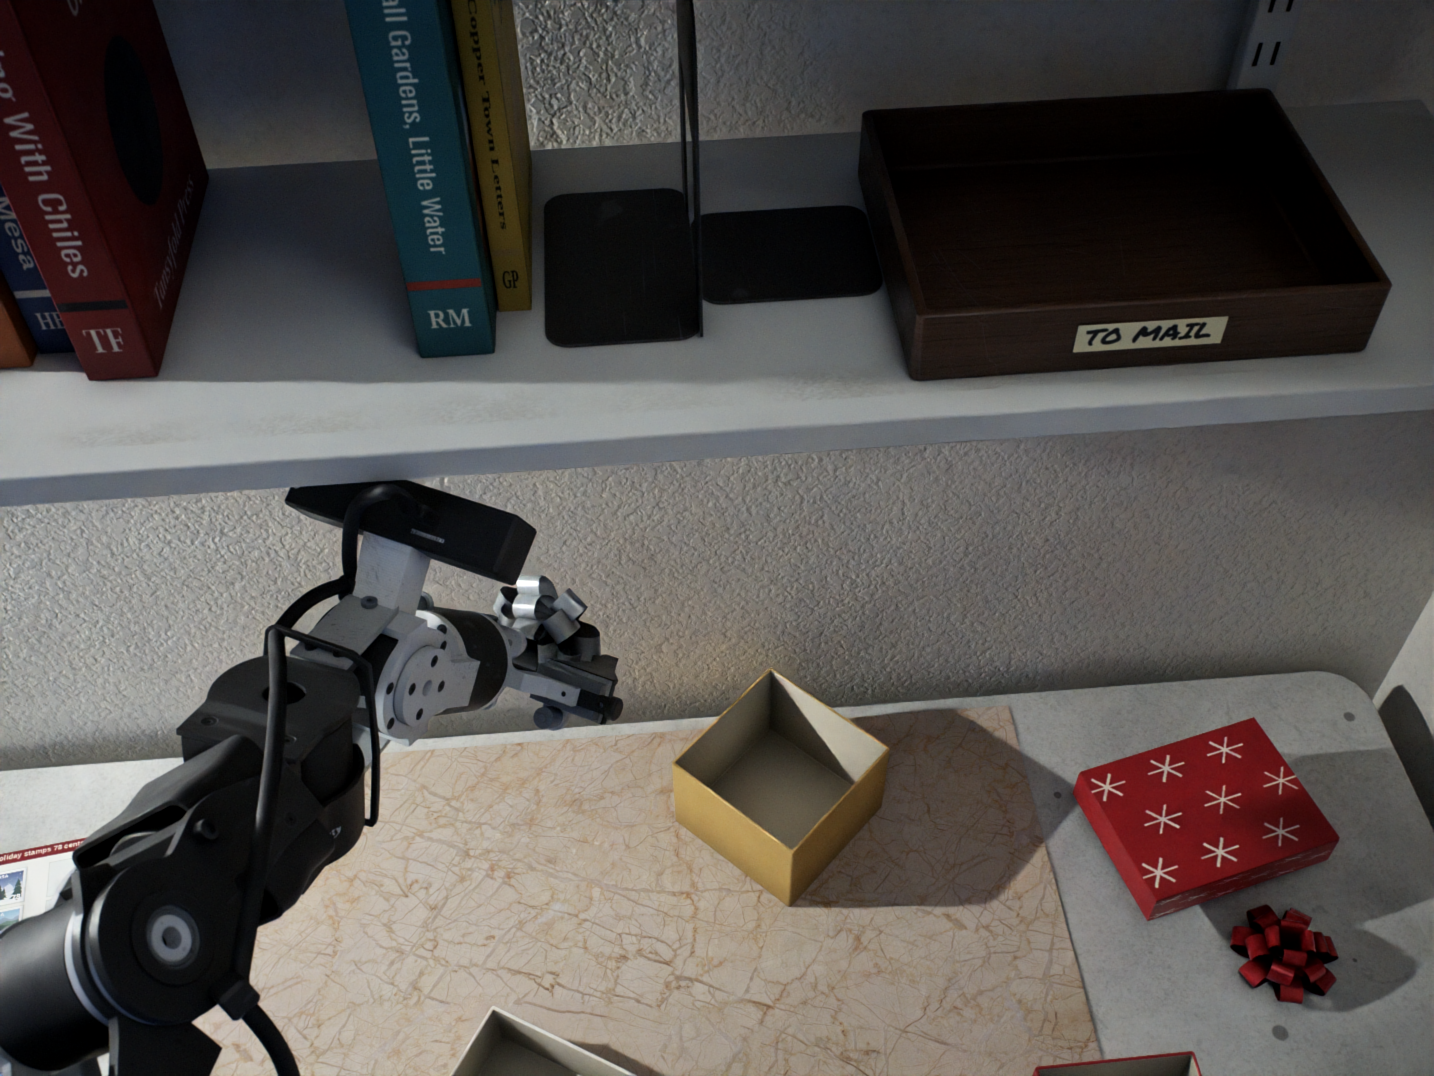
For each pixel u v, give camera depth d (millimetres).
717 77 817
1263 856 1081
